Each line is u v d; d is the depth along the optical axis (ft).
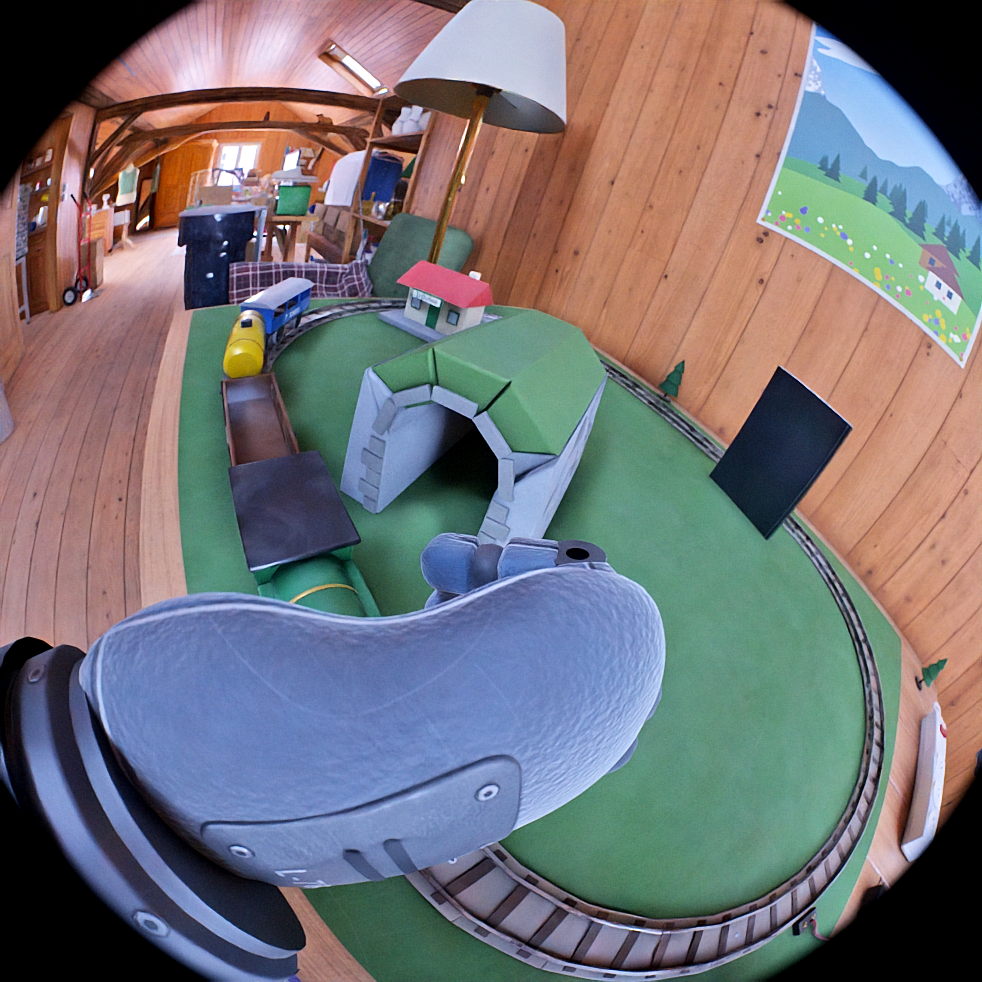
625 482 1.529
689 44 1.264
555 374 0.897
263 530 0.532
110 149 6.110
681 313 2.387
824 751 0.721
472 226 3.883
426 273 1.990
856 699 0.902
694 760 0.699
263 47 6.404
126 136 7.001
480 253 3.891
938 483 1.135
